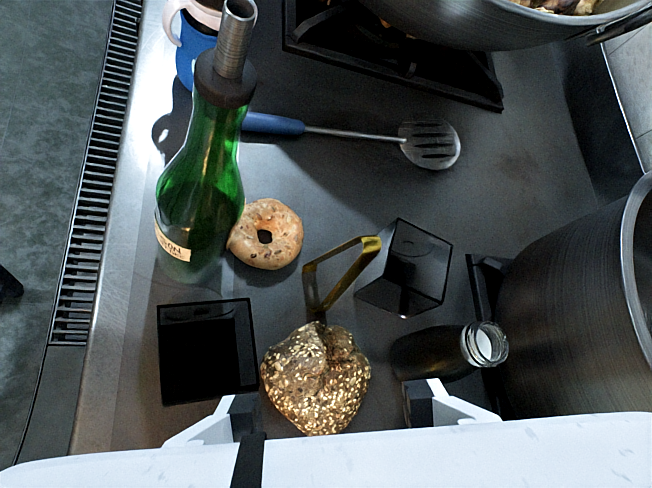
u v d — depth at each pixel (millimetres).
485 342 390
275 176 504
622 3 559
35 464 116
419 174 598
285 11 597
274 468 103
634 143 740
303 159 529
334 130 549
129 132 452
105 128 1303
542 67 831
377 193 556
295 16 599
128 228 416
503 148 691
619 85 803
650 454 98
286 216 460
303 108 558
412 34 574
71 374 1033
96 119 1306
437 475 96
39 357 1020
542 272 450
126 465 110
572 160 757
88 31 1382
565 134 778
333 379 397
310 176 524
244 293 438
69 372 1033
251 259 431
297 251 456
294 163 521
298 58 586
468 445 105
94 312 379
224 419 147
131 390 368
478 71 698
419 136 625
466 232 593
